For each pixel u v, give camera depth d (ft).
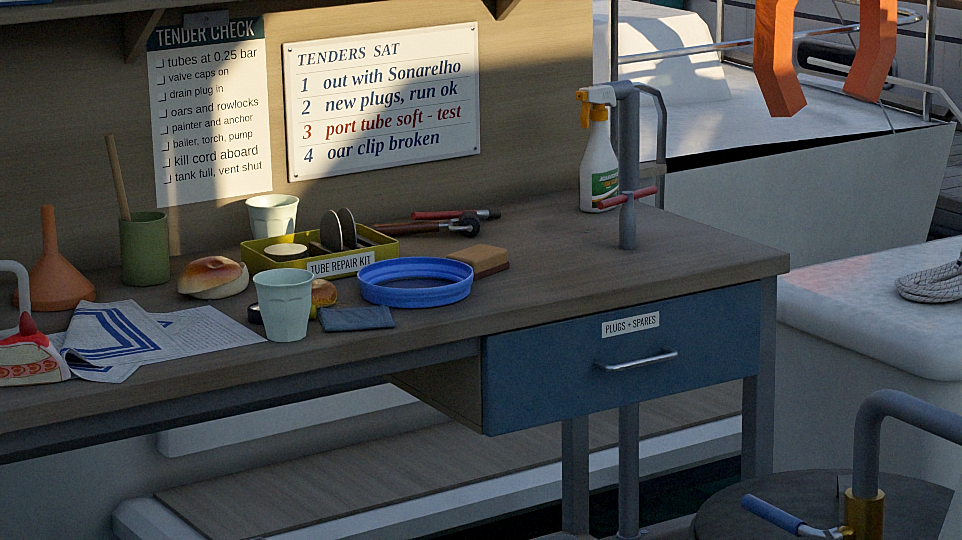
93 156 10.519
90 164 10.521
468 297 10.013
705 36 20.216
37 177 10.386
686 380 10.540
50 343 8.861
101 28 10.380
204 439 15.735
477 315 9.729
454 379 10.166
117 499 15.812
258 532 15.059
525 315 9.871
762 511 6.889
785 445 13.204
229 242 11.048
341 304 9.944
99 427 8.926
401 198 11.555
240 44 10.805
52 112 10.347
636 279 10.257
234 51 10.796
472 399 10.035
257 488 15.901
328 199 11.308
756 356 10.756
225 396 9.220
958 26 28.111
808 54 30.660
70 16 9.681
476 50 11.555
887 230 19.407
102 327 9.614
